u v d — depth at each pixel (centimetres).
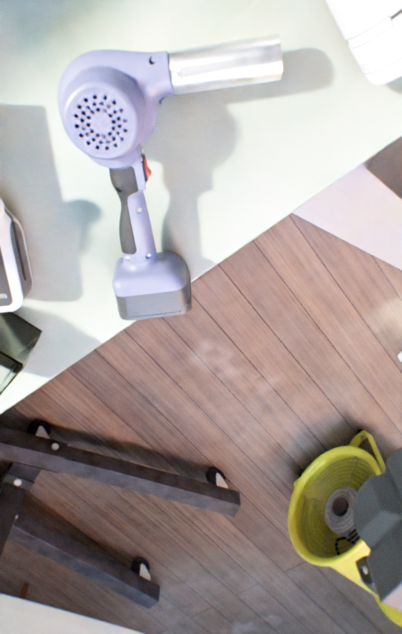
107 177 56.2
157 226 58.9
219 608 220.8
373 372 163.3
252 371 162.7
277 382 164.9
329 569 209.4
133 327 154.2
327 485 174.6
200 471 183.4
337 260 144.4
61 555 180.6
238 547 203.0
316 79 51.9
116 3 48.7
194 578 211.5
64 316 64.6
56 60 50.8
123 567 192.5
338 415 171.7
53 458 159.2
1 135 54.1
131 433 174.5
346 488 161.3
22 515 177.5
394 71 45.9
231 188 56.9
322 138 54.5
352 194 134.1
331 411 170.8
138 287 54.8
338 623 226.0
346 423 173.4
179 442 176.7
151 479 165.4
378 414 171.6
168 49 50.4
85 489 186.7
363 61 47.1
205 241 59.9
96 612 220.6
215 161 55.5
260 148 54.9
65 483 185.1
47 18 49.2
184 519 195.1
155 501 190.3
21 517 176.8
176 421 172.2
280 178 56.5
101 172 55.9
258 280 147.1
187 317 152.7
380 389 166.6
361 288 148.8
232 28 49.7
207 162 55.5
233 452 179.3
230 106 52.9
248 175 56.3
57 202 57.5
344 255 143.7
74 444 176.4
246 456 180.2
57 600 216.2
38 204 57.6
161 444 177.1
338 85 52.2
